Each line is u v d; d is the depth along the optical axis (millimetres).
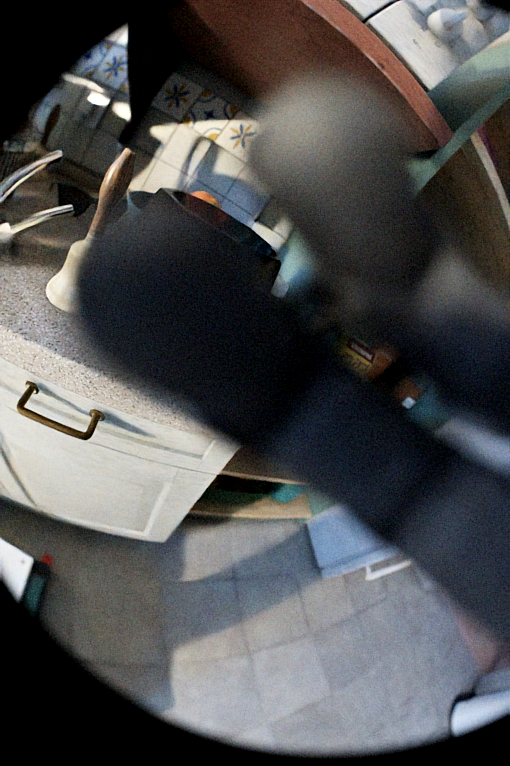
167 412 190
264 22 105
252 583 705
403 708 391
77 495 292
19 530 251
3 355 92
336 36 108
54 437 199
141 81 183
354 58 132
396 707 394
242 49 167
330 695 405
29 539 263
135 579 448
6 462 183
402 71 136
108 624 274
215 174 428
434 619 951
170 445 285
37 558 249
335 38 111
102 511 350
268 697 330
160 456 282
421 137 208
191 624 444
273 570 805
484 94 195
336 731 258
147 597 428
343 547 873
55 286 136
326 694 405
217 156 402
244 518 907
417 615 937
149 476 306
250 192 482
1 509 233
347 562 824
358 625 755
